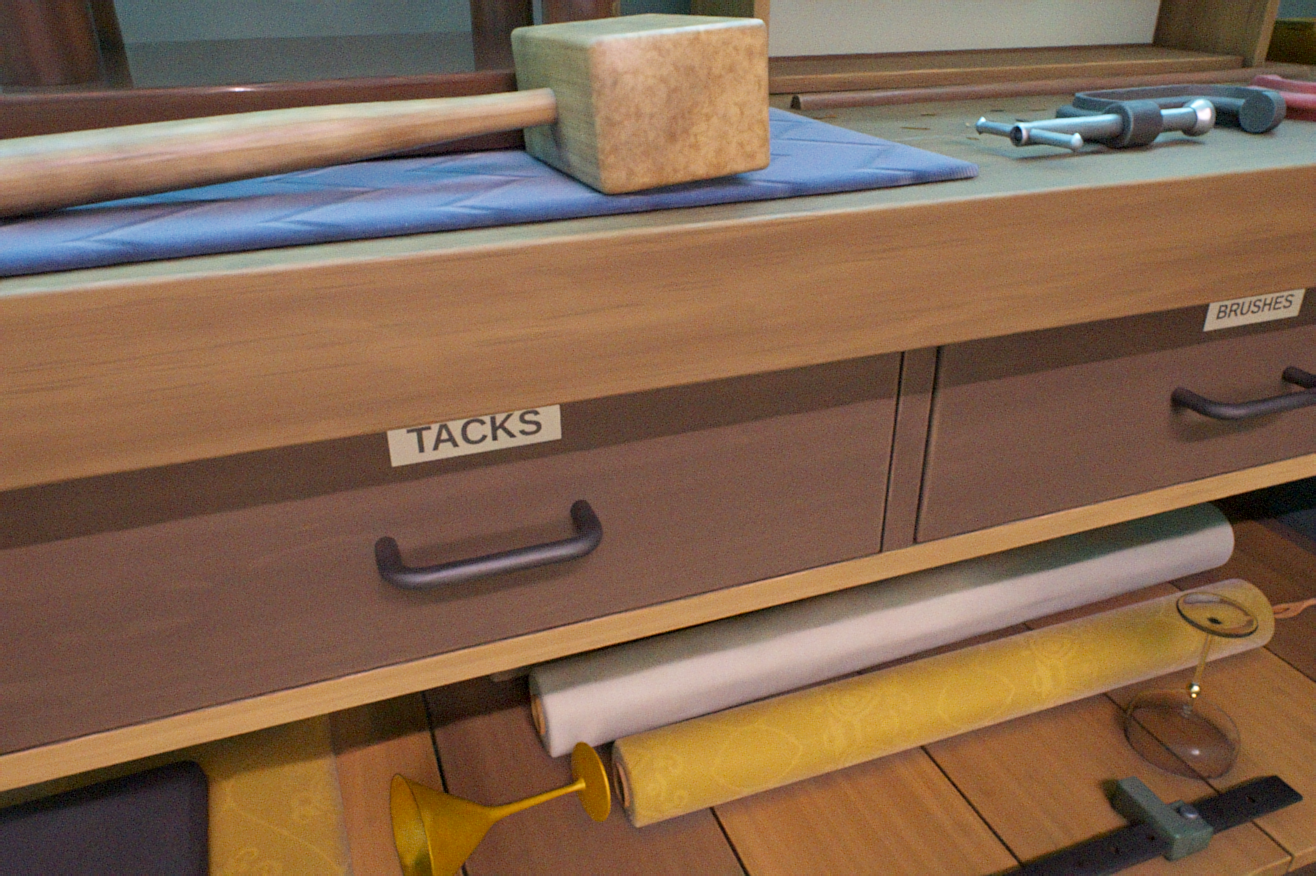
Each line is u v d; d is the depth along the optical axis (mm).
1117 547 1177
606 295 358
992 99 664
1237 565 1285
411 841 860
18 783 419
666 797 872
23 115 386
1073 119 474
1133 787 902
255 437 333
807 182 396
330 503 415
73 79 411
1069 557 1155
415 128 373
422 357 342
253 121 352
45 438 309
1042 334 521
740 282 376
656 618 509
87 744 423
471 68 461
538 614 478
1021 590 1121
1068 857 848
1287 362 603
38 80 405
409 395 346
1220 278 469
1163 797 932
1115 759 976
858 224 384
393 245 334
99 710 416
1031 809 920
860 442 507
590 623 495
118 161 334
